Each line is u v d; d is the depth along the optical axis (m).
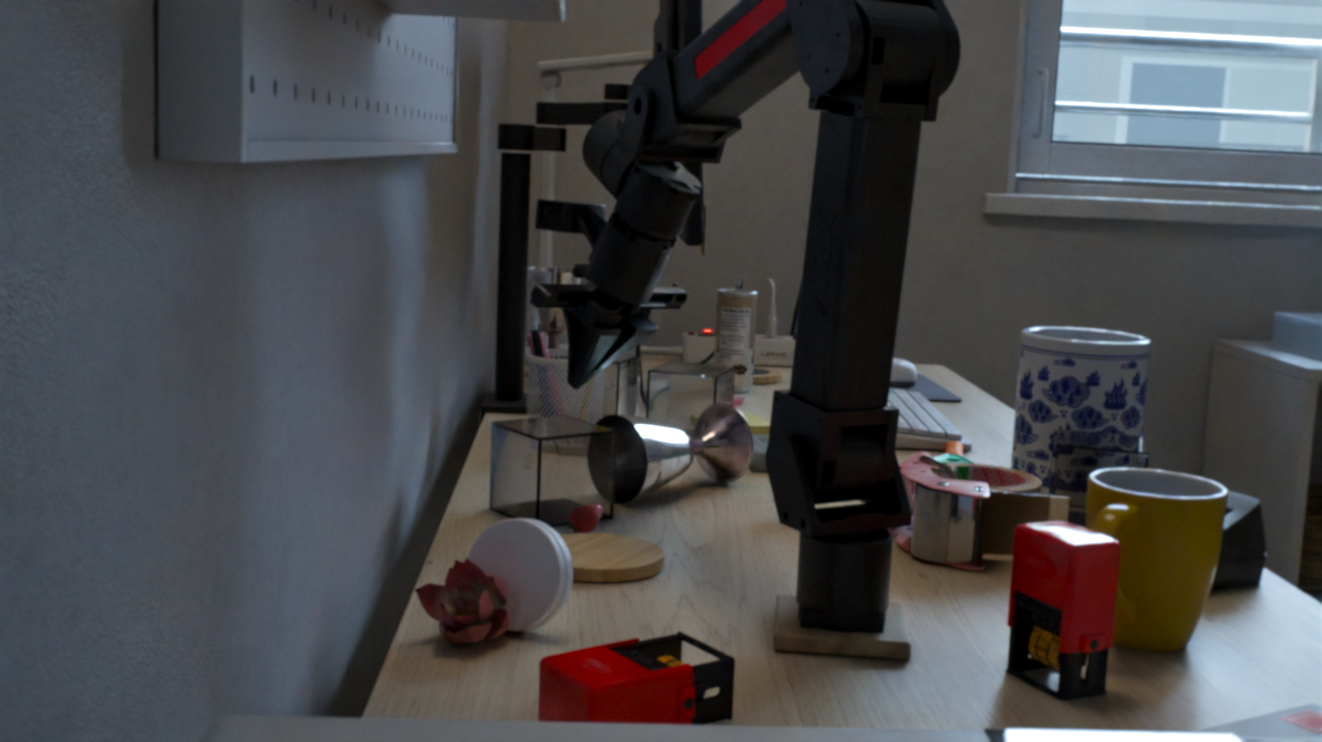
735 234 2.508
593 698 0.760
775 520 1.279
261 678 0.689
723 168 2.491
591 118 1.767
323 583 0.848
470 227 1.788
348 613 0.944
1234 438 2.470
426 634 0.945
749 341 1.932
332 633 0.885
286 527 0.735
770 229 2.510
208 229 0.565
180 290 0.529
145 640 0.502
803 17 0.921
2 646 0.377
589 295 1.192
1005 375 2.567
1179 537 0.948
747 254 2.514
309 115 0.622
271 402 0.690
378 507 1.066
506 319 1.739
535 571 0.943
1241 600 1.101
